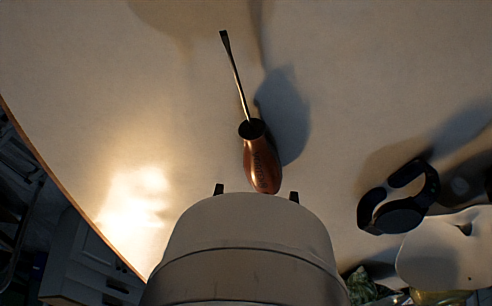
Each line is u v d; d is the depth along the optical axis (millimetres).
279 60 190
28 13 161
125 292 2031
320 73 195
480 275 277
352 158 256
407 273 337
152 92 215
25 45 181
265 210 135
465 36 156
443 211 258
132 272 2179
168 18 170
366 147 244
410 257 334
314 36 174
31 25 169
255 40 180
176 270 94
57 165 293
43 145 269
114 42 183
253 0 160
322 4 158
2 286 1188
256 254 93
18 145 1373
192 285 85
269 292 81
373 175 272
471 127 214
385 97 204
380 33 167
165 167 282
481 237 274
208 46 185
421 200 231
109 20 171
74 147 268
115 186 313
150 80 207
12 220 2402
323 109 218
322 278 93
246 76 201
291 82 202
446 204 304
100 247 2060
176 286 87
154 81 208
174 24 174
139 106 226
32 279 3542
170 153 266
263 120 230
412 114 213
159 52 189
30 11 160
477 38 155
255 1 160
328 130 233
